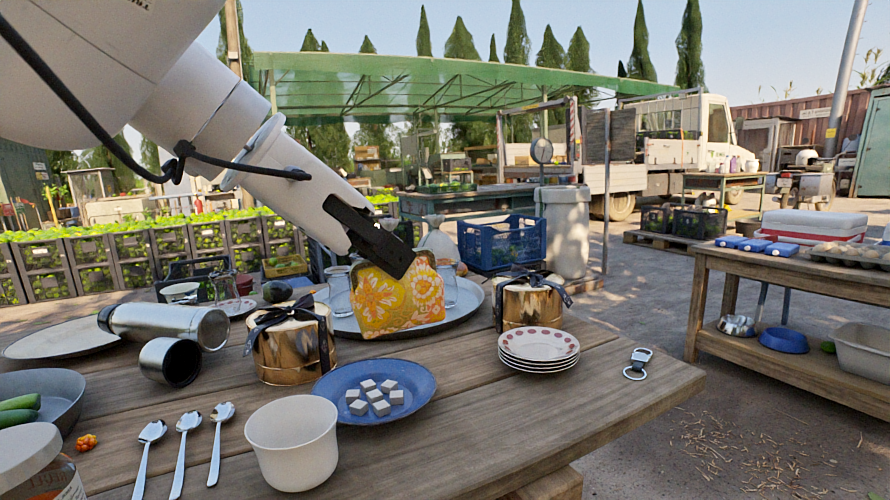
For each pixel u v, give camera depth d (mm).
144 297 3382
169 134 241
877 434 1297
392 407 460
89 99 163
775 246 1547
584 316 2572
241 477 352
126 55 163
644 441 1365
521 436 402
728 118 7149
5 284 3243
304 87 11335
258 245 4096
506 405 460
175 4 165
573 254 2972
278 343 504
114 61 161
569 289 2954
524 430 412
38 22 142
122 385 518
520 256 2957
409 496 330
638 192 6250
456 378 528
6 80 144
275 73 10008
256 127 263
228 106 250
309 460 320
